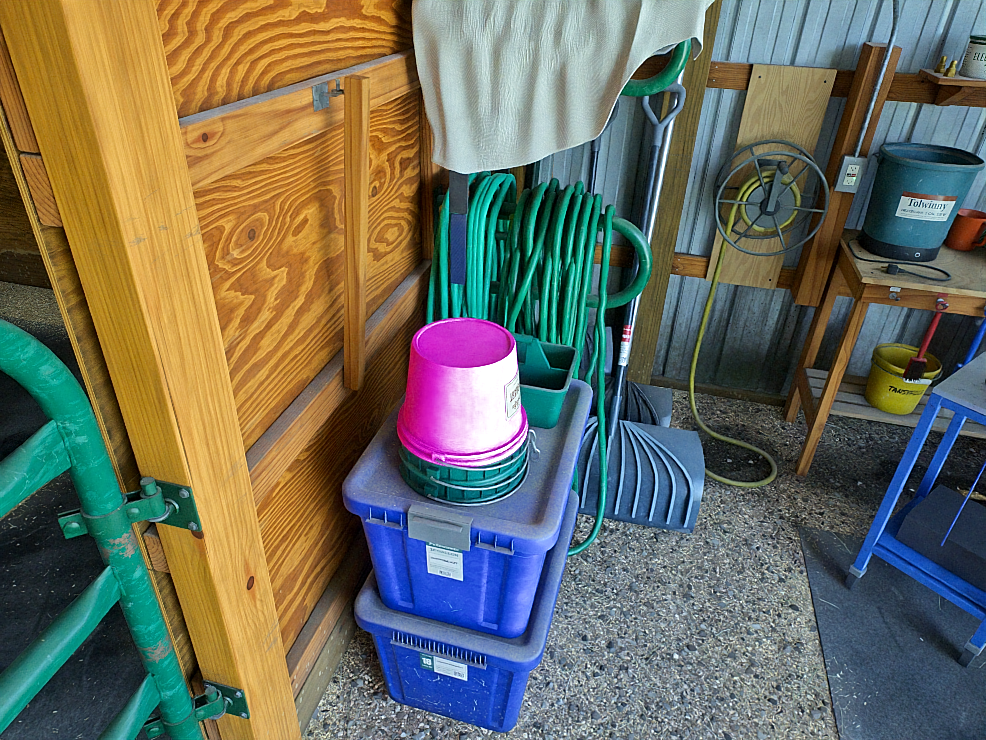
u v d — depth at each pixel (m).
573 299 1.940
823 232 2.512
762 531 2.392
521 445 1.402
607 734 1.745
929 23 2.271
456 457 1.315
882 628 2.057
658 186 2.402
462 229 1.837
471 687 1.638
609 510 2.362
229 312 1.178
